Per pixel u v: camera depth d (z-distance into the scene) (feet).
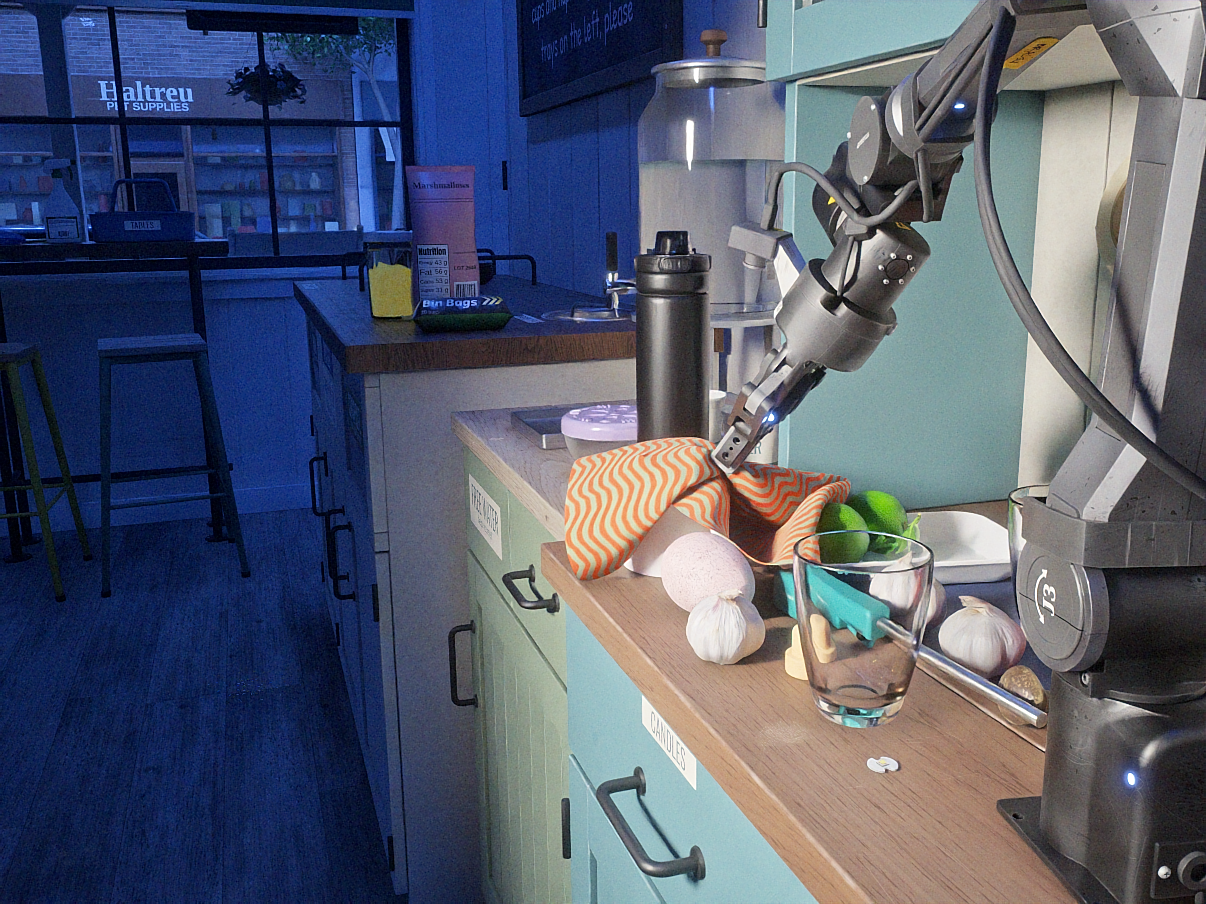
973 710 2.124
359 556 6.642
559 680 3.893
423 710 5.721
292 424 13.994
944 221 3.322
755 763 1.933
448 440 5.475
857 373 3.331
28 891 6.258
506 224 14.329
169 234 12.051
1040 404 3.474
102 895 6.213
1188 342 1.396
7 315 12.699
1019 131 3.342
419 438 5.426
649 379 3.488
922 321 3.367
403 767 5.749
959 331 3.417
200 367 11.156
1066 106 3.263
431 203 5.933
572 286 8.604
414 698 5.692
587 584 2.855
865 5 2.596
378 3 13.170
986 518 3.103
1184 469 1.423
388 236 6.187
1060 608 1.542
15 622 10.359
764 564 2.594
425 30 13.481
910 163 2.259
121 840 6.753
